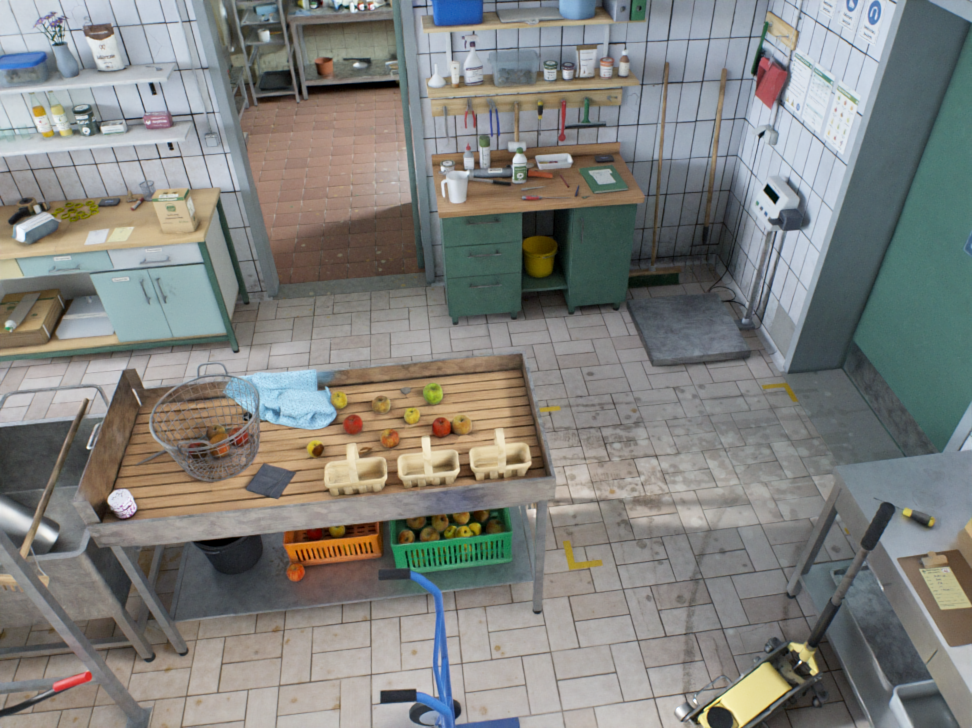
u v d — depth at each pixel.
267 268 4.822
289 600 3.010
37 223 3.922
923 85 3.210
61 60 3.691
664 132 4.560
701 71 4.329
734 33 4.203
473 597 3.252
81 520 3.107
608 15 3.866
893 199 3.597
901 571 2.347
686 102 4.447
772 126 4.180
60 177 4.243
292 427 2.876
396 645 3.084
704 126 4.567
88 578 2.596
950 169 3.267
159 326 4.357
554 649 3.062
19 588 2.586
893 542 2.432
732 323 4.561
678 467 3.801
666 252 5.167
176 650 3.023
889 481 2.628
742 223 4.757
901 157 3.443
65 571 2.554
